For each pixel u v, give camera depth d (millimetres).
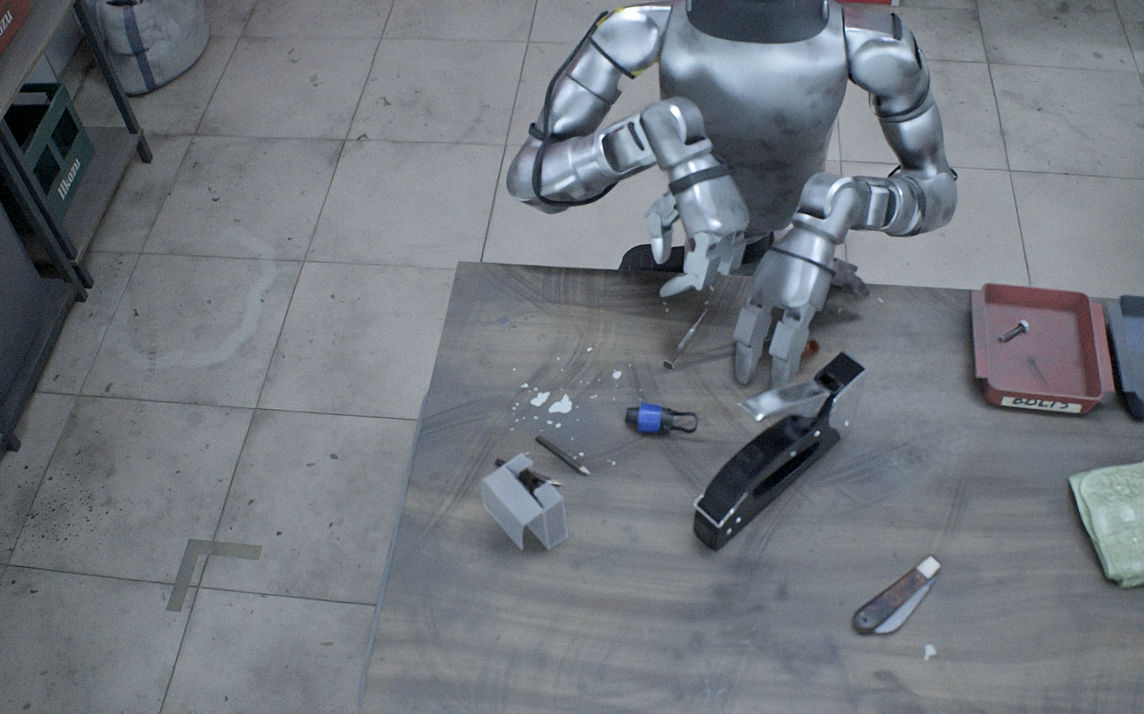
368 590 2040
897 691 1019
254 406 2300
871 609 1054
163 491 2184
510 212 2599
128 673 1956
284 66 2967
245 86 2925
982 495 1138
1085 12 2978
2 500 2184
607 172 1198
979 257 2458
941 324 1273
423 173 2691
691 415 1199
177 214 2648
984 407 1203
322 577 2059
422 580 1110
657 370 1252
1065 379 1215
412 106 2841
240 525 2132
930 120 1235
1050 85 2798
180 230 2615
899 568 1094
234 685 1937
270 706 1912
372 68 2942
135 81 2863
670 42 1206
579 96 1235
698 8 1203
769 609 1075
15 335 2268
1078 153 2645
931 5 3013
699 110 1237
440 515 1153
